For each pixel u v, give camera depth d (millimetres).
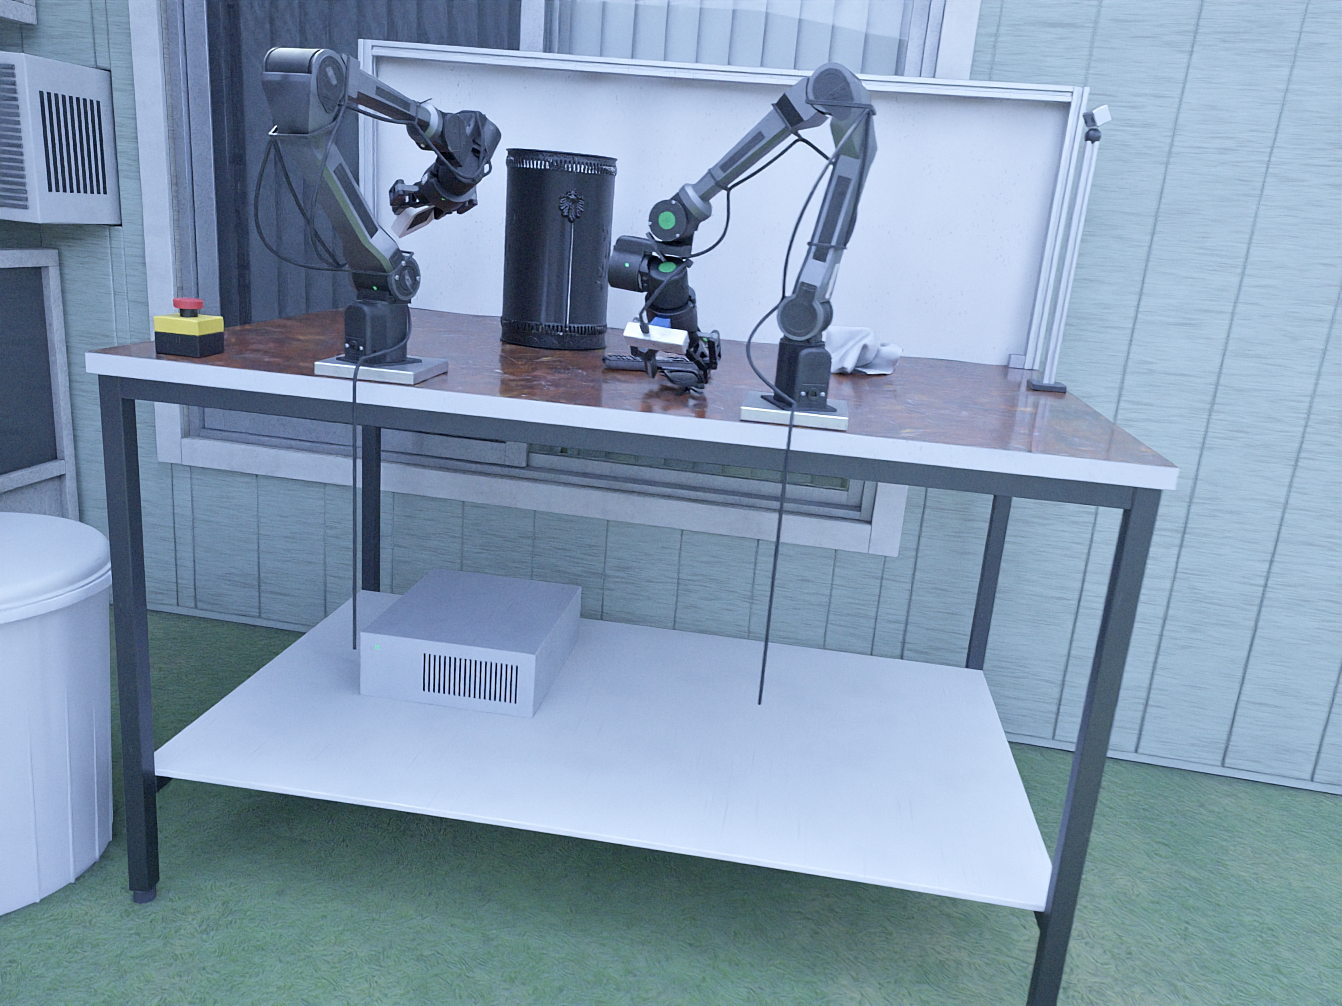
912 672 2338
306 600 2810
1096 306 2272
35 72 2333
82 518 2870
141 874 1744
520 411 1440
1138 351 2280
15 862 1703
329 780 1732
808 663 2338
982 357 2252
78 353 2747
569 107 2259
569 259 1898
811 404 1416
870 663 2366
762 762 1898
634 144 2263
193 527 2817
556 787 1763
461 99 2286
